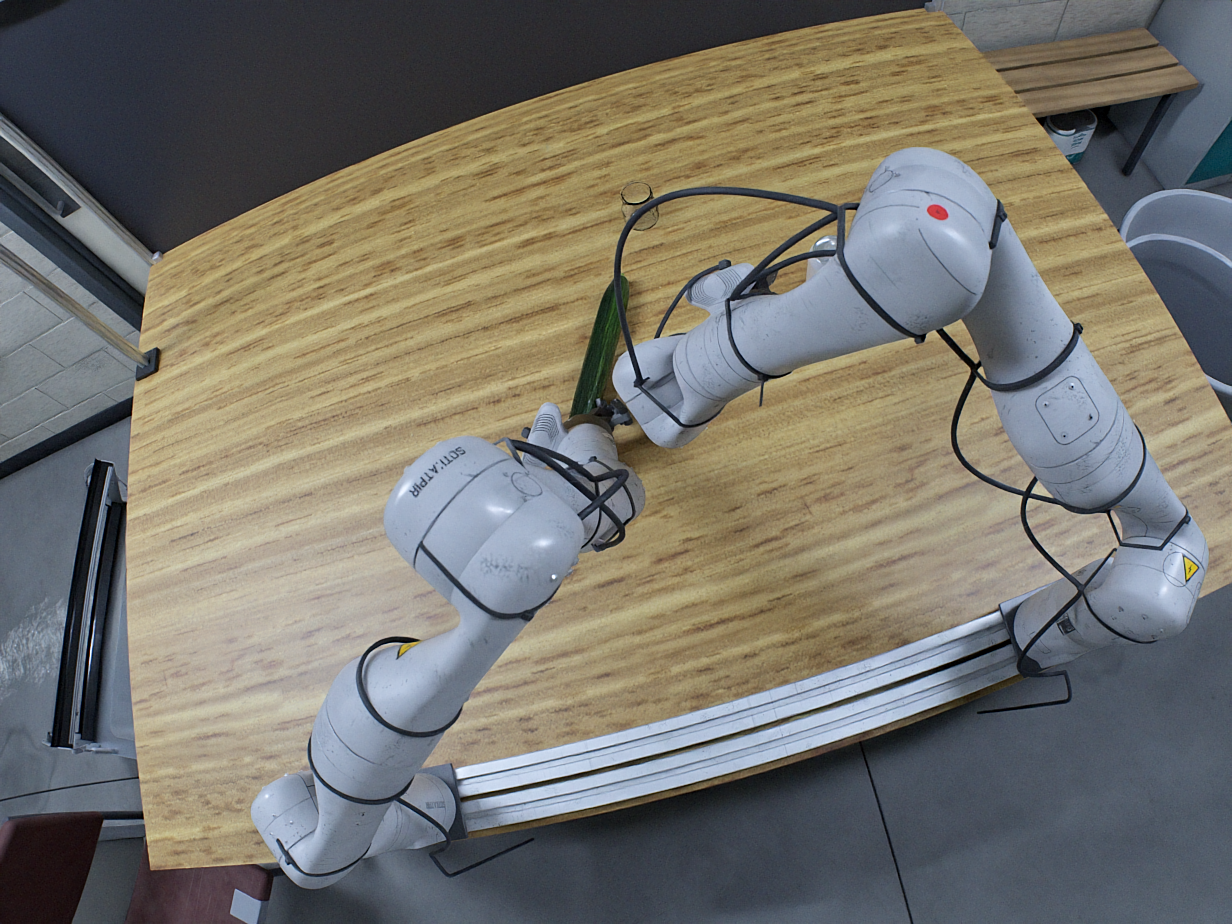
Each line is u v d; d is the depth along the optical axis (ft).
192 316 4.384
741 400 3.465
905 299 1.338
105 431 8.143
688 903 5.187
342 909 5.537
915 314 1.358
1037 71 5.955
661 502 3.343
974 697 2.772
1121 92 5.715
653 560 3.248
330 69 3.866
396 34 3.791
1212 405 3.001
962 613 2.914
